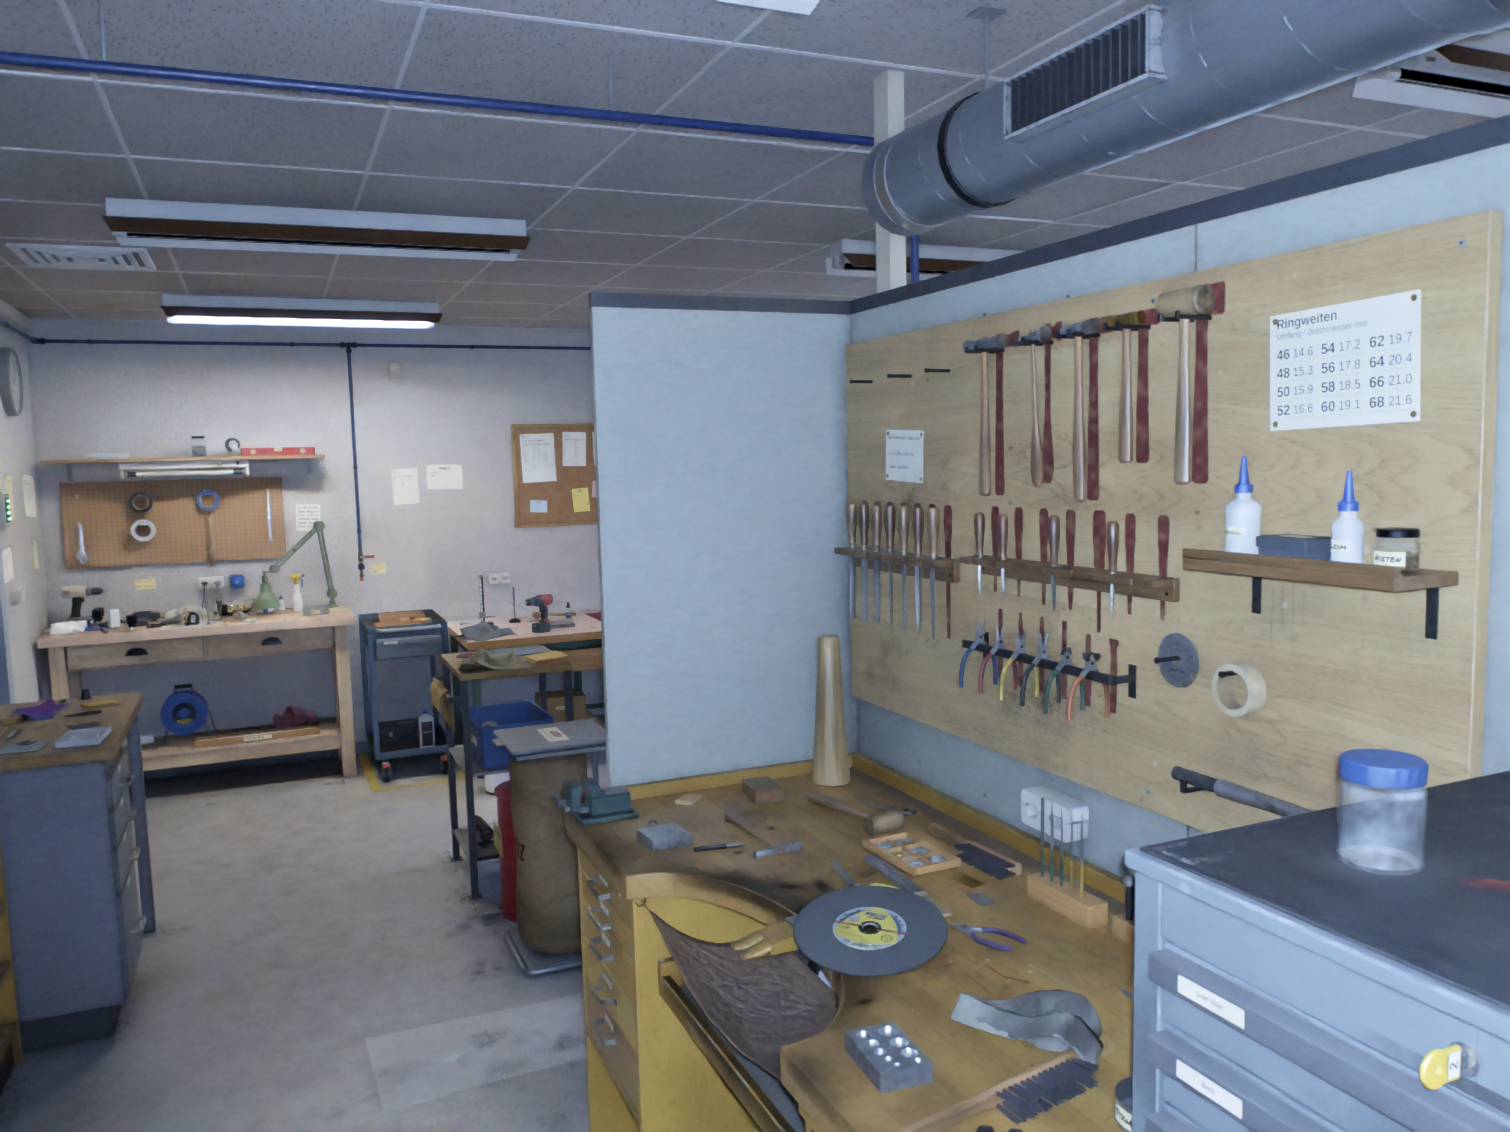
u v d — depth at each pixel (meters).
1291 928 0.847
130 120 2.613
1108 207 3.836
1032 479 1.879
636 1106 2.086
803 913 1.728
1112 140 1.751
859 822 2.234
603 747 3.787
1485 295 1.205
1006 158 1.946
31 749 3.299
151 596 6.213
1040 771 2.011
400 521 6.708
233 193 3.339
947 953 1.639
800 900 1.849
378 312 5.548
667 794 2.449
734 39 2.206
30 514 5.696
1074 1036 1.318
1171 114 1.630
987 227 4.138
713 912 2.081
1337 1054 0.805
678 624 2.446
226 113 2.582
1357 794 1.389
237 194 3.352
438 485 6.778
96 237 3.903
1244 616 1.535
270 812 5.613
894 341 2.333
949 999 1.501
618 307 2.336
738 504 2.479
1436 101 2.371
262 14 2.023
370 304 5.550
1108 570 1.766
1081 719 1.862
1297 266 1.422
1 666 4.940
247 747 6.027
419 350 6.673
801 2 1.783
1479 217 1.206
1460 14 1.242
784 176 3.306
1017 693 2.019
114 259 4.289
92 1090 3.114
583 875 2.352
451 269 4.747
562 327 6.914
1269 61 1.448
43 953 3.312
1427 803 1.107
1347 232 1.380
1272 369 1.466
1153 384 1.665
